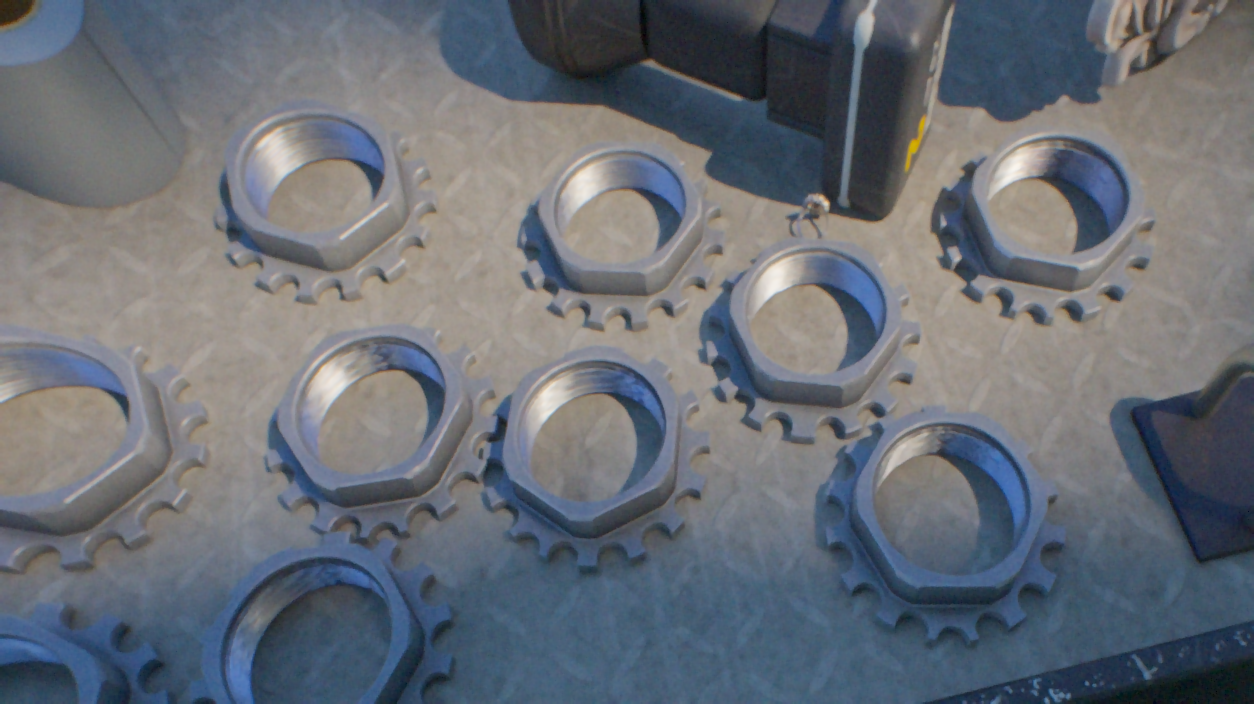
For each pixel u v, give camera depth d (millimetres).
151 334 486
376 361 469
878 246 501
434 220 517
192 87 550
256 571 405
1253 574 417
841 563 425
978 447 431
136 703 400
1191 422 444
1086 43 552
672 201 512
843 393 442
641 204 518
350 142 523
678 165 496
